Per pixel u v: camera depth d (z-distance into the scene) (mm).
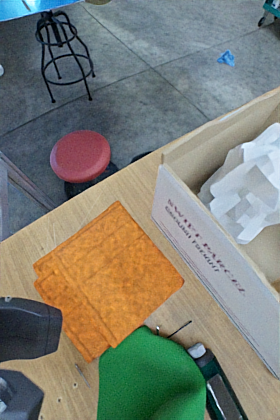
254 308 186
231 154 234
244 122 240
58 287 292
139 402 247
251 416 247
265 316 174
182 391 229
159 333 281
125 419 240
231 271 185
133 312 279
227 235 158
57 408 242
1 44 1958
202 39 2118
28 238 325
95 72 1816
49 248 320
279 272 315
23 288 295
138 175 376
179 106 1673
